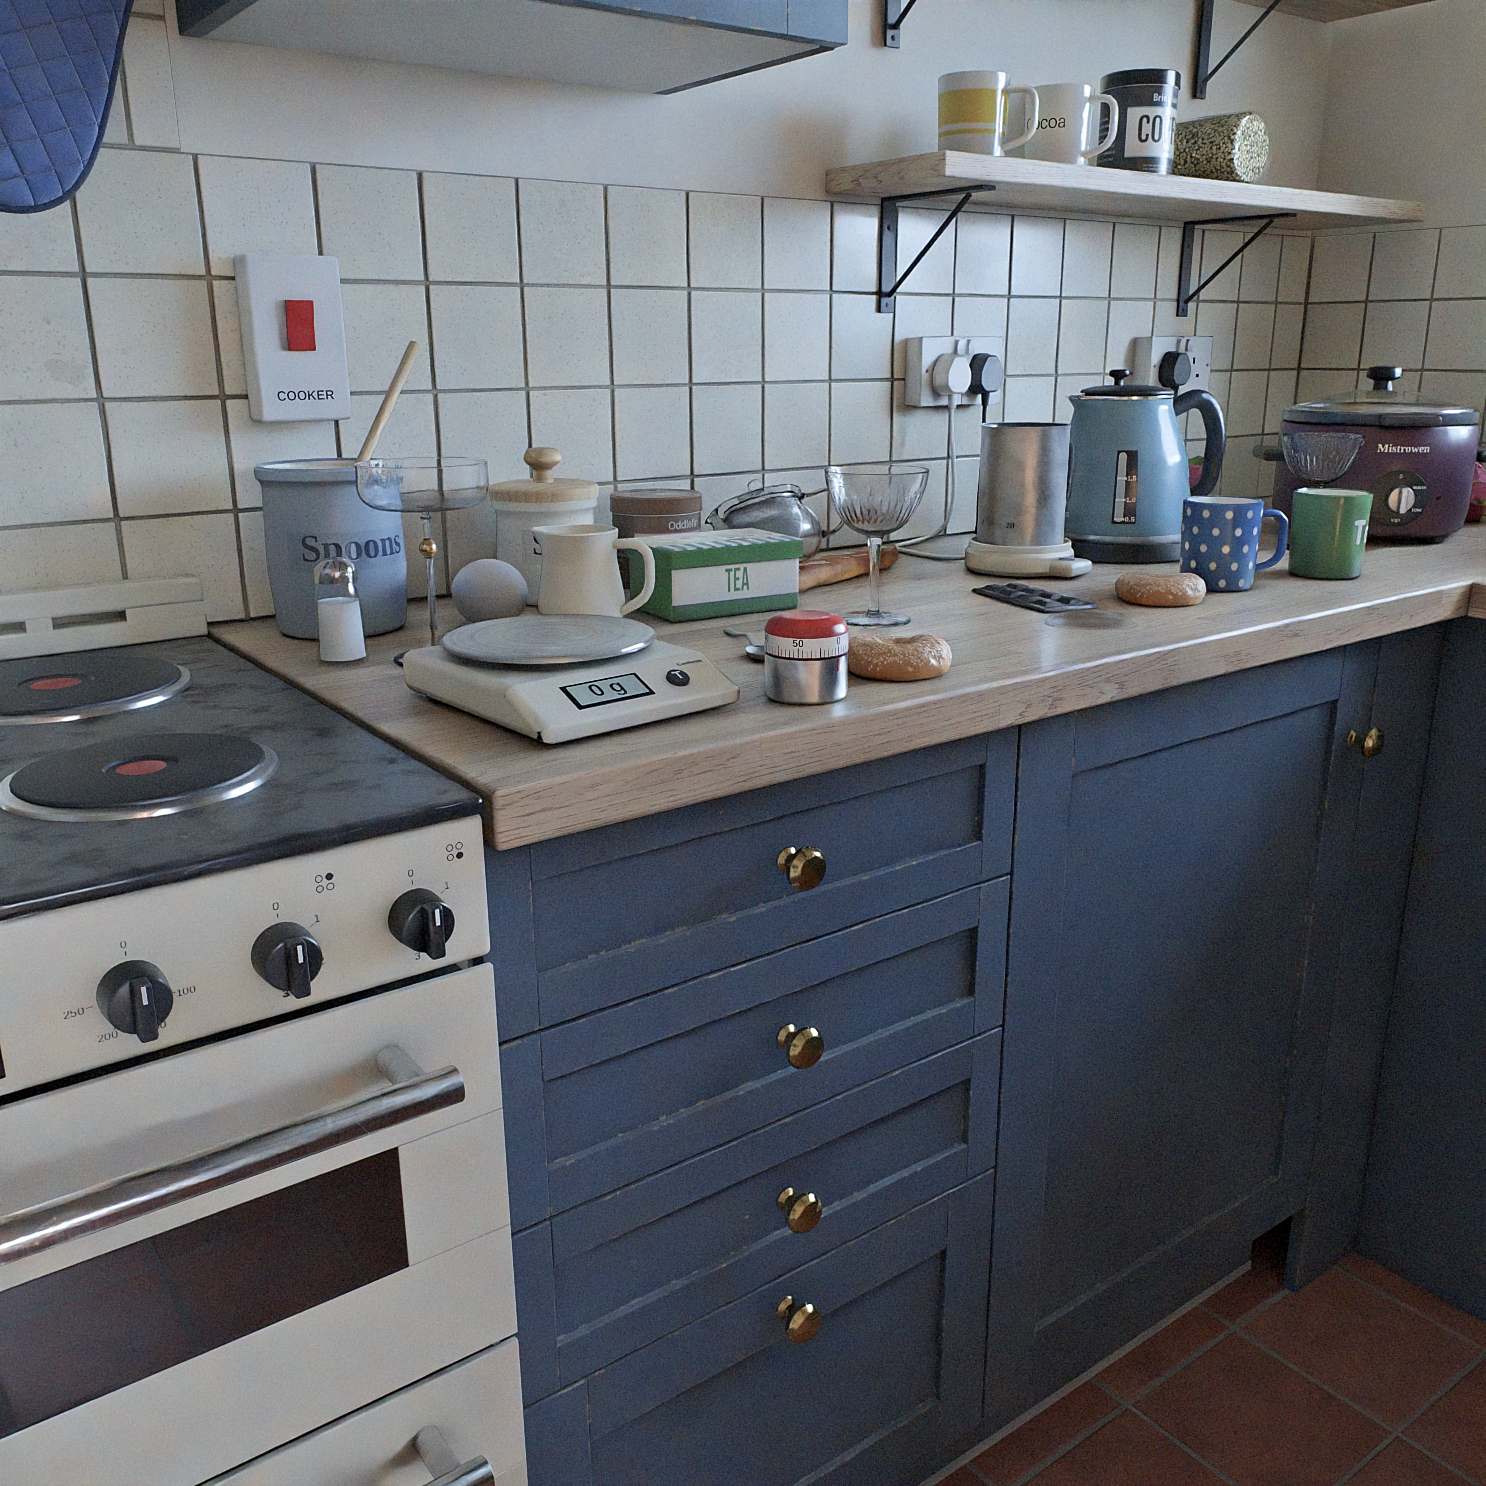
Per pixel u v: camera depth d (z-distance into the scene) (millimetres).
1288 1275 1699
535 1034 896
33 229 1105
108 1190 647
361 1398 829
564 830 826
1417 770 1571
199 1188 669
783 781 927
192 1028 716
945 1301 1244
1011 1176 1263
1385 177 2063
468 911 802
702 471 1558
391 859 764
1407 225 2049
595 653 928
